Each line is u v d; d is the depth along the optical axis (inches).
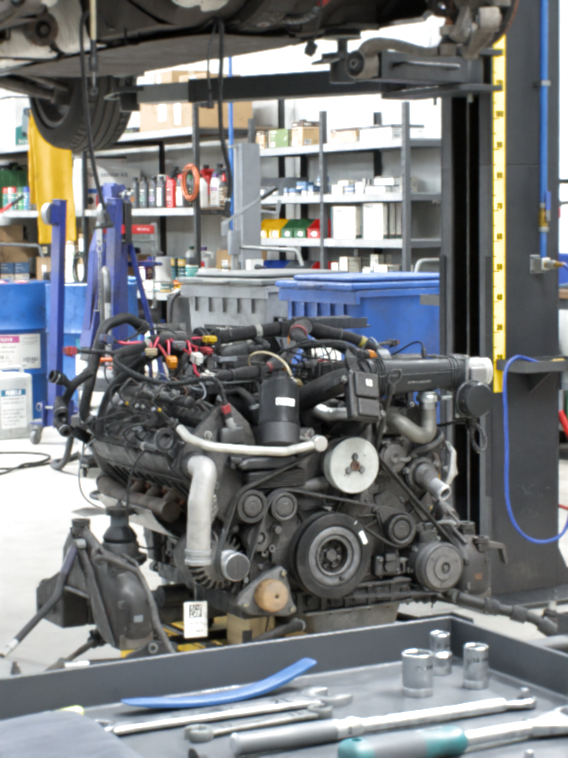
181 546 162.62
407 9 217.97
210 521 156.44
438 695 65.63
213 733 60.39
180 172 544.45
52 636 225.17
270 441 160.47
